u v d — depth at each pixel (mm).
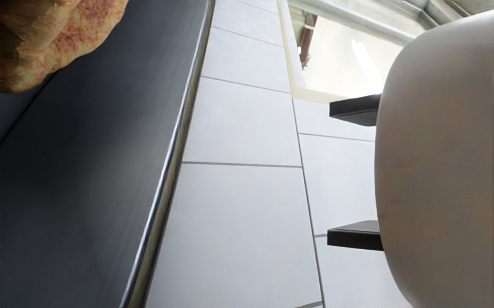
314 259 243
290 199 275
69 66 255
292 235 249
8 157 186
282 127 345
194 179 245
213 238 218
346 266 252
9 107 196
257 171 281
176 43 344
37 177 186
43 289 152
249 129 317
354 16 1229
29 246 161
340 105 78
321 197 295
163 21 364
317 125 381
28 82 171
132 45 308
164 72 300
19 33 161
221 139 288
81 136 216
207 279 197
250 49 440
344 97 476
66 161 199
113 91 256
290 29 784
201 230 218
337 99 460
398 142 51
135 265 175
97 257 170
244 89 363
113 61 280
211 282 197
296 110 383
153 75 290
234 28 464
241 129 311
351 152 373
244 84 370
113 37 304
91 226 179
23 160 189
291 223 257
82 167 201
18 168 185
